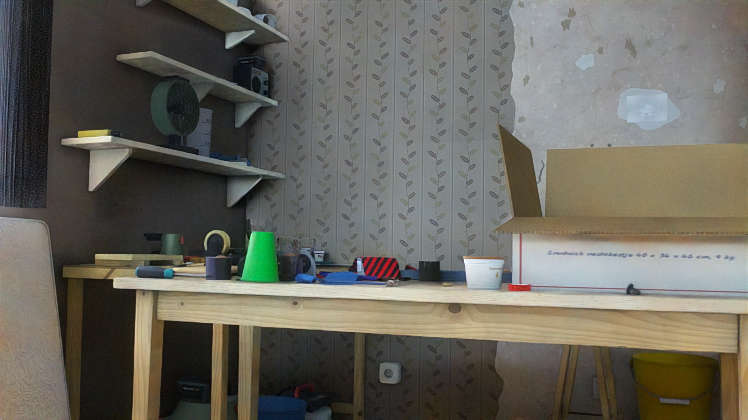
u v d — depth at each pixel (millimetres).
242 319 1557
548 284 1375
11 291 1915
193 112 2767
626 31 2825
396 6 3188
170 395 2870
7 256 1926
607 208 1728
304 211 3296
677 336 1240
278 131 3369
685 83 2735
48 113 2155
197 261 2524
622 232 1144
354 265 1922
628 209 1710
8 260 1926
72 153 2394
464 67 3059
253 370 2041
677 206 1672
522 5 2982
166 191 2857
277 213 3347
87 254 2456
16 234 1971
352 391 3161
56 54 2328
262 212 3376
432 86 3106
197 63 3050
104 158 2440
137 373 1633
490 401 2938
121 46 2615
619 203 1721
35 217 2248
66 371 2311
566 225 1246
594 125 2850
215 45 3175
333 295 1427
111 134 2311
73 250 2397
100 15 2515
